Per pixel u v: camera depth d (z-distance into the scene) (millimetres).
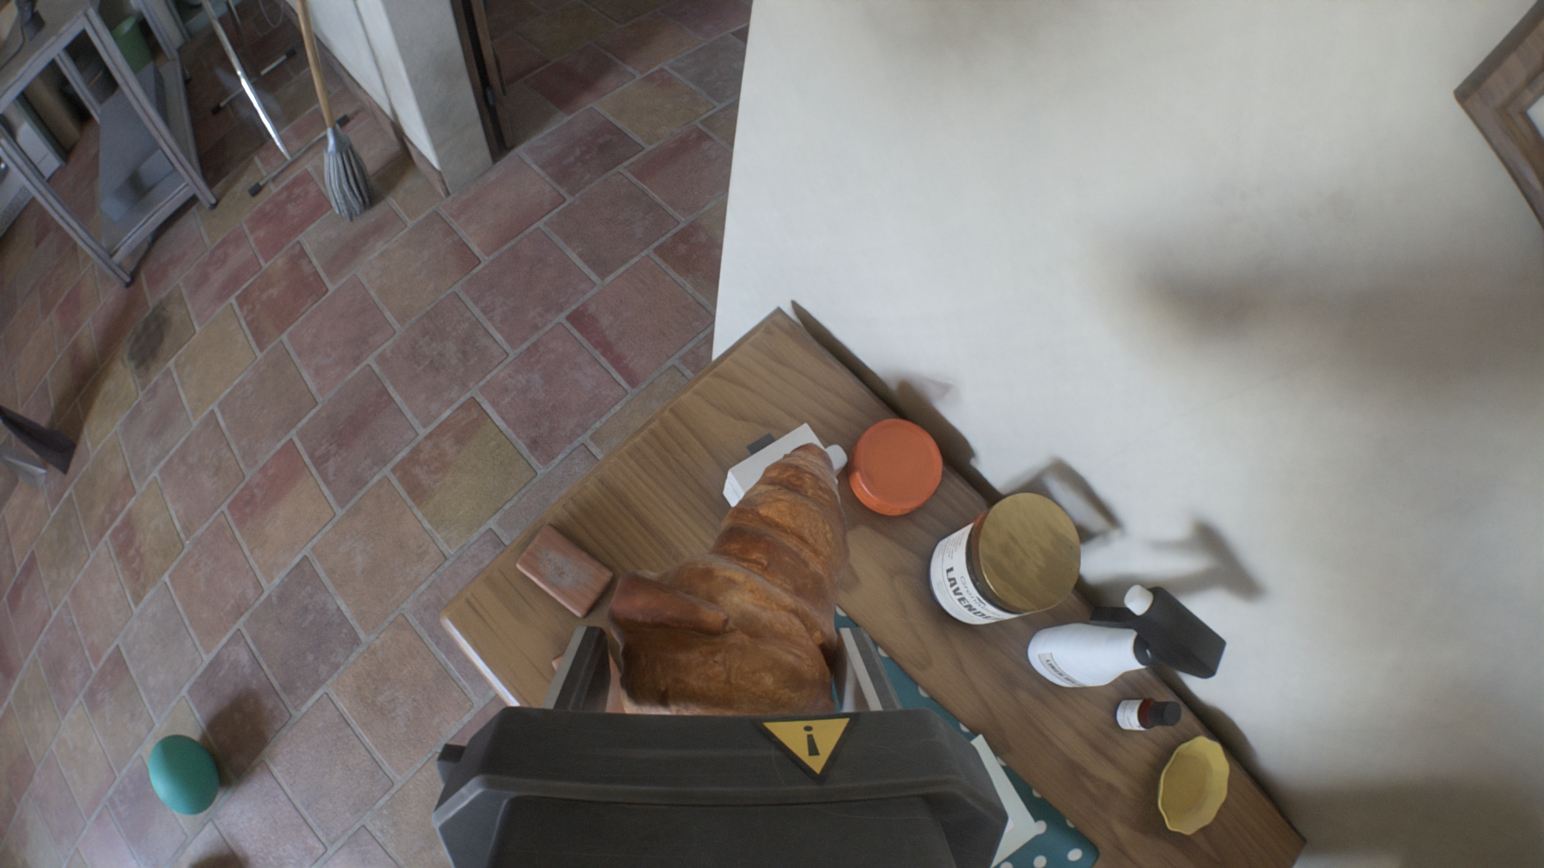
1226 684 518
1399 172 178
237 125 1492
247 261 1348
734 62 1784
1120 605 580
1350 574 329
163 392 1192
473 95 1303
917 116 378
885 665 536
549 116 1622
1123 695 556
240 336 1281
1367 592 323
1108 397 424
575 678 157
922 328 532
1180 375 361
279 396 1255
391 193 1475
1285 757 504
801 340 627
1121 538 514
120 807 822
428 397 1317
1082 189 329
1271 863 508
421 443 1282
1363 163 191
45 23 558
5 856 557
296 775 998
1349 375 261
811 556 205
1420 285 199
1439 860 353
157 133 1034
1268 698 477
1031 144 333
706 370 605
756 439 587
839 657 193
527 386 1361
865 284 546
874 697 156
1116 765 532
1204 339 330
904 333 555
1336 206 216
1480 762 273
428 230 1452
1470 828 300
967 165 378
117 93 1202
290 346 1299
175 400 1194
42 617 903
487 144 1467
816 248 560
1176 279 320
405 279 1400
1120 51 252
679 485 563
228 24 1660
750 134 509
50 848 668
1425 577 274
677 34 1802
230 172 1432
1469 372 195
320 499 1202
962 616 533
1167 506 445
